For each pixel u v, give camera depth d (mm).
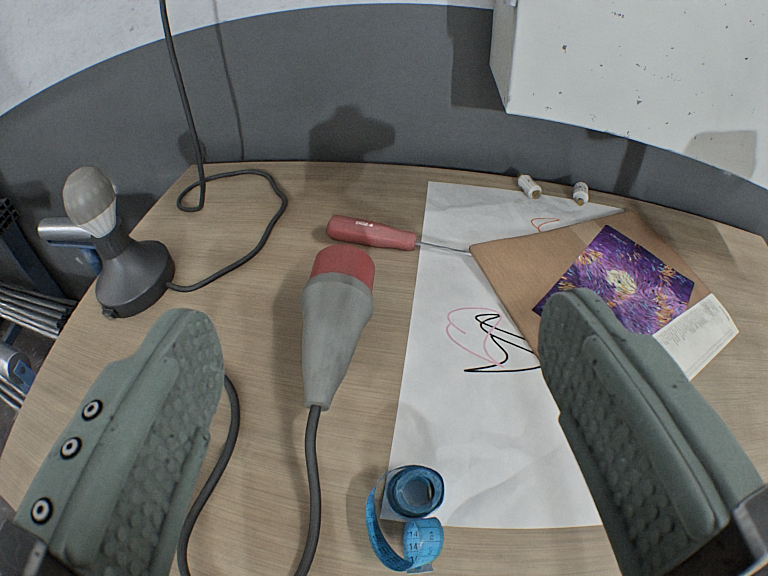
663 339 309
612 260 386
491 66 387
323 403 253
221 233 444
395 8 373
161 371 65
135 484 51
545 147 483
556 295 88
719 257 398
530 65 250
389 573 204
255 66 456
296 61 446
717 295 350
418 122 497
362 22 394
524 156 503
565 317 82
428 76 441
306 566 201
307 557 205
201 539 214
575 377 77
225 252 419
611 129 272
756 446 215
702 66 191
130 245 349
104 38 403
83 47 410
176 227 460
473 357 317
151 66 454
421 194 481
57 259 952
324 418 285
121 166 625
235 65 455
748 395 255
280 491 244
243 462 259
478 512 230
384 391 300
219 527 222
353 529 226
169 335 75
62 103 501
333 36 413
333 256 320
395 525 228
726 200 441
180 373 75
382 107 487
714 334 309
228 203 488
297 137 544
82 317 358
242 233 441
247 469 255
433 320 345
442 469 254
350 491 245
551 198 475
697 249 409
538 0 205
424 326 341
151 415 57
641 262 383
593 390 69
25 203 756
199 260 412
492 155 514
